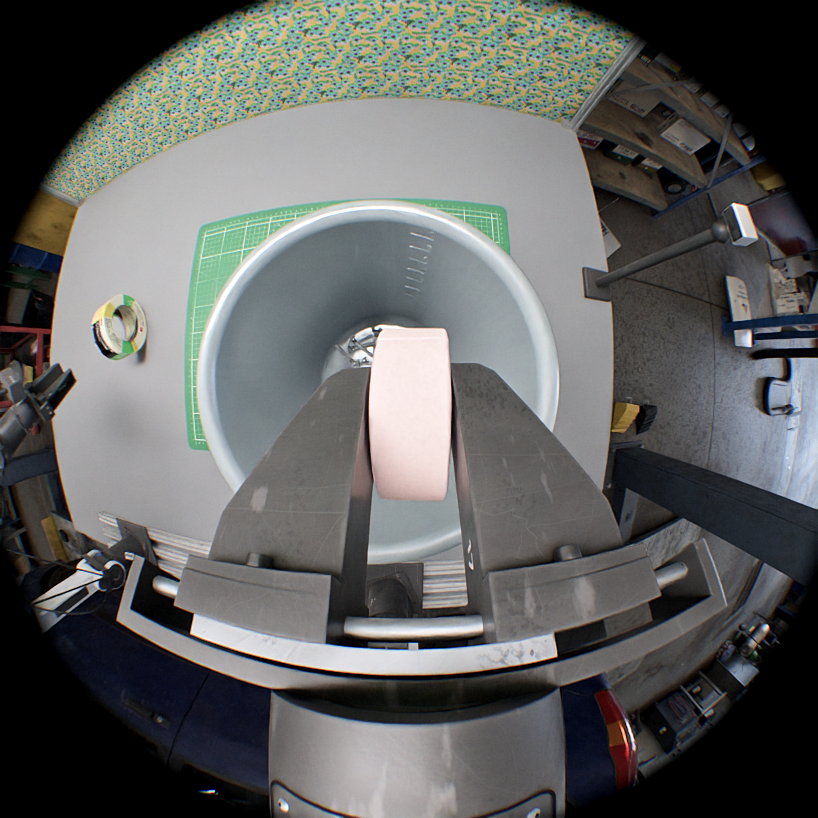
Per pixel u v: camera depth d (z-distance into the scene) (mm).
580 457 501
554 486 64
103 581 296
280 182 422
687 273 1292
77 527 472
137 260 416
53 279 1053
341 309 367
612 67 198
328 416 85
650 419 1285
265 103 358
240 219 424
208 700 547
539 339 203
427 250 228
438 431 88
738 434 1447
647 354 1334
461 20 183
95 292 413
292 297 261
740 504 550
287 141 409
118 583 337
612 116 684
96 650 467
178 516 481
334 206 185
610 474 1378
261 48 199
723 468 1465
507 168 437
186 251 426
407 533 230
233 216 424
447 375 90
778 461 1554
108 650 514
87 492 464
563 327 474
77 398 437
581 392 488
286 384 332
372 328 443
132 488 470
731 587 1708
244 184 417
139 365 444
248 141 401
